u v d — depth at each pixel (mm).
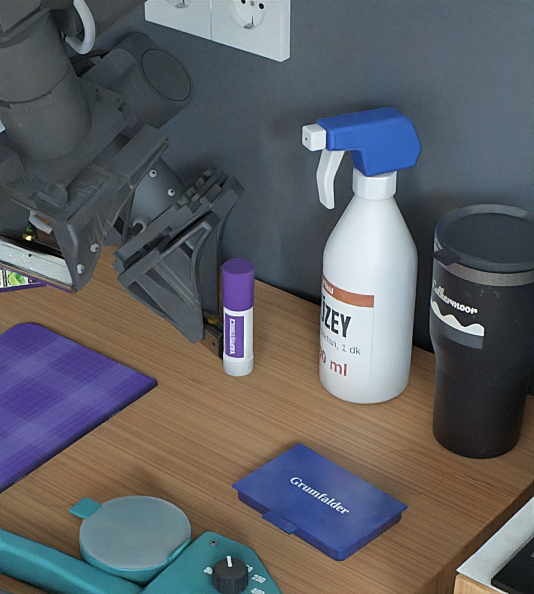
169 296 1303
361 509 1133
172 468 1199
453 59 1191
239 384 1286
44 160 1047
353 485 1155
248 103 1355
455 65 1192
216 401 1268
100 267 1441
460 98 1204
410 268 1198
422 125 1241
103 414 1245
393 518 1130
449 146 1233
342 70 1269
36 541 1134
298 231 1387
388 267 1186
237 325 1266
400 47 1219
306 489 1153
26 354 1316
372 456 1205
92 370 1295
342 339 1228
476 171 1227
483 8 1150
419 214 1286
